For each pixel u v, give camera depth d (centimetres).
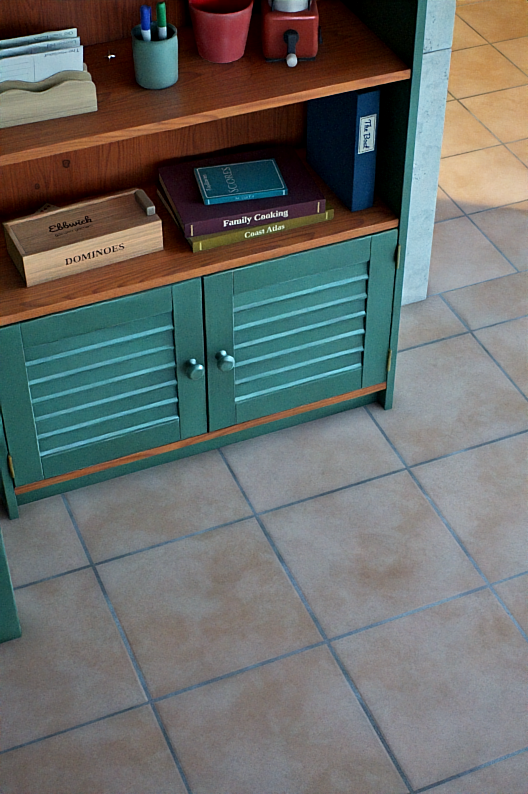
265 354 248.9
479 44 388.8
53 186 241.4
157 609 233.6
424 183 276.7
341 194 243.6
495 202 327.8
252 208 233.5
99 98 212.8
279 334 246.8
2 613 223.0
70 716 217.1
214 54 219.9
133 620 231.8
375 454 262.4
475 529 247.8
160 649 227.2
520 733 214.9
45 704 218.8
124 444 248.4
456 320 293.5
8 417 232.9
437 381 278.5
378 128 238.4
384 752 212.3
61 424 239.8
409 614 232.9
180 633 229.7
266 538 246.0
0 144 202.5
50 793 206.6
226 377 247.9
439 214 323.9
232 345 243.3
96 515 250.1
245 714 217.5
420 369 281.3
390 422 269.2
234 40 218.2
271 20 216.4
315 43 219.8
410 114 225.7
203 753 212.0
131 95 213.5
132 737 214.2
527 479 257.4
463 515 250.4
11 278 227.0
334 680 222.6
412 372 280.6
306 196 236.3
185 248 233.5
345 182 240.5
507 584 238.0
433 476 257.9
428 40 254.0
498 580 238.7
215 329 239.2
